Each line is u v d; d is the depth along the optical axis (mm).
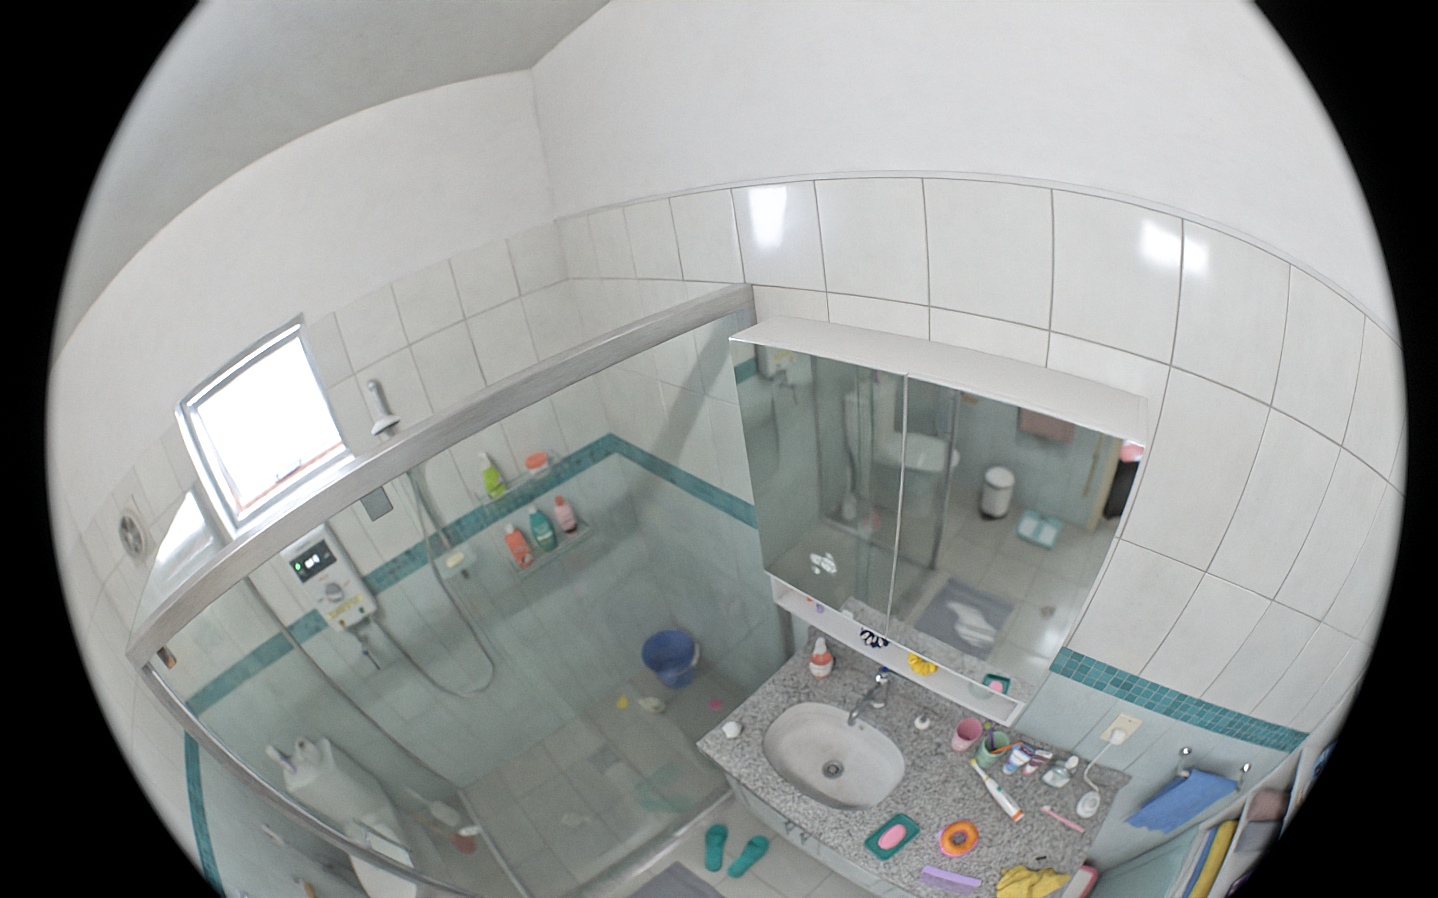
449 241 1209
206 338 666
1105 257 444
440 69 843
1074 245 473
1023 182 483
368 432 1172
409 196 1062
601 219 1236
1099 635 647
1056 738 799
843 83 598
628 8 775
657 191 1034
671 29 744
